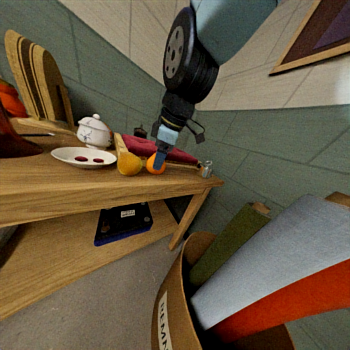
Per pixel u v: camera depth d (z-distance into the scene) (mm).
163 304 450
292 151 447
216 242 436
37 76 313
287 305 283
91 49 470
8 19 382
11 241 510
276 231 201
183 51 143
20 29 395
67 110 416
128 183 247
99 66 500
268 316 313
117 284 615
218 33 128
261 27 563
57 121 474
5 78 421
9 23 385
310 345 435
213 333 454
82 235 591
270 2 117
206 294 330
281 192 468
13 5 377
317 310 256
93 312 527
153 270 715
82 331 487
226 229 402
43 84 322
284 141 466
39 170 199
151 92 647
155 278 685
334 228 154
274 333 369
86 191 195
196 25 130
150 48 556
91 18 441
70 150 271
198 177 473
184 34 139
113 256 549
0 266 446
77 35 442
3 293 401
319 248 164
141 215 708
